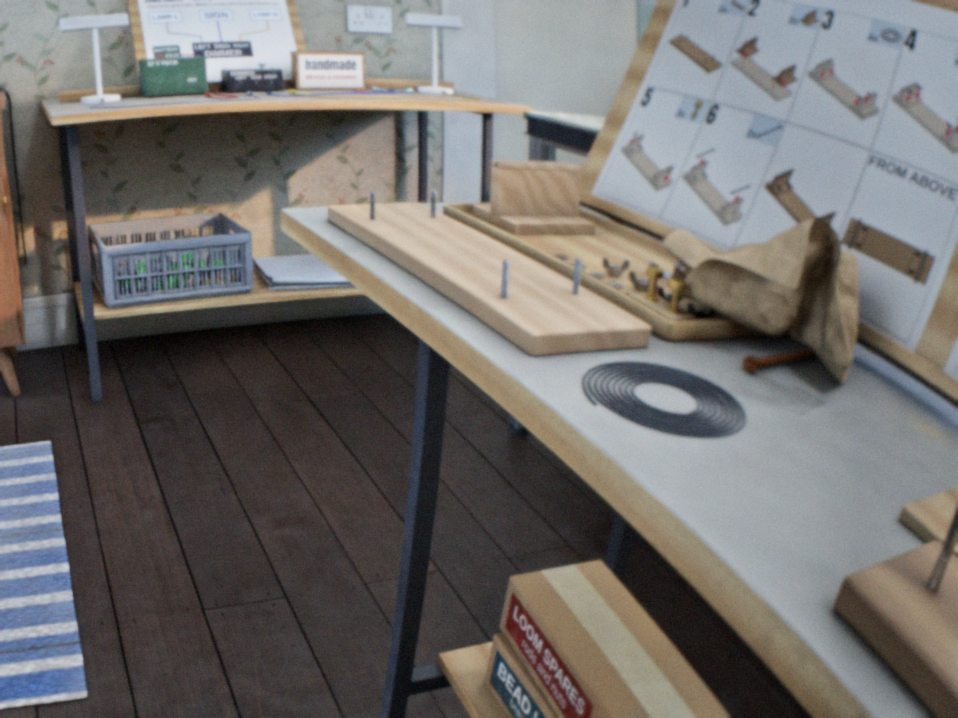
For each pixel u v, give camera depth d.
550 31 2.380
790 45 0.509
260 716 1.276
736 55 0.574
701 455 0.343
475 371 0.468
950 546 0.203
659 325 0.468
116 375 2.447
